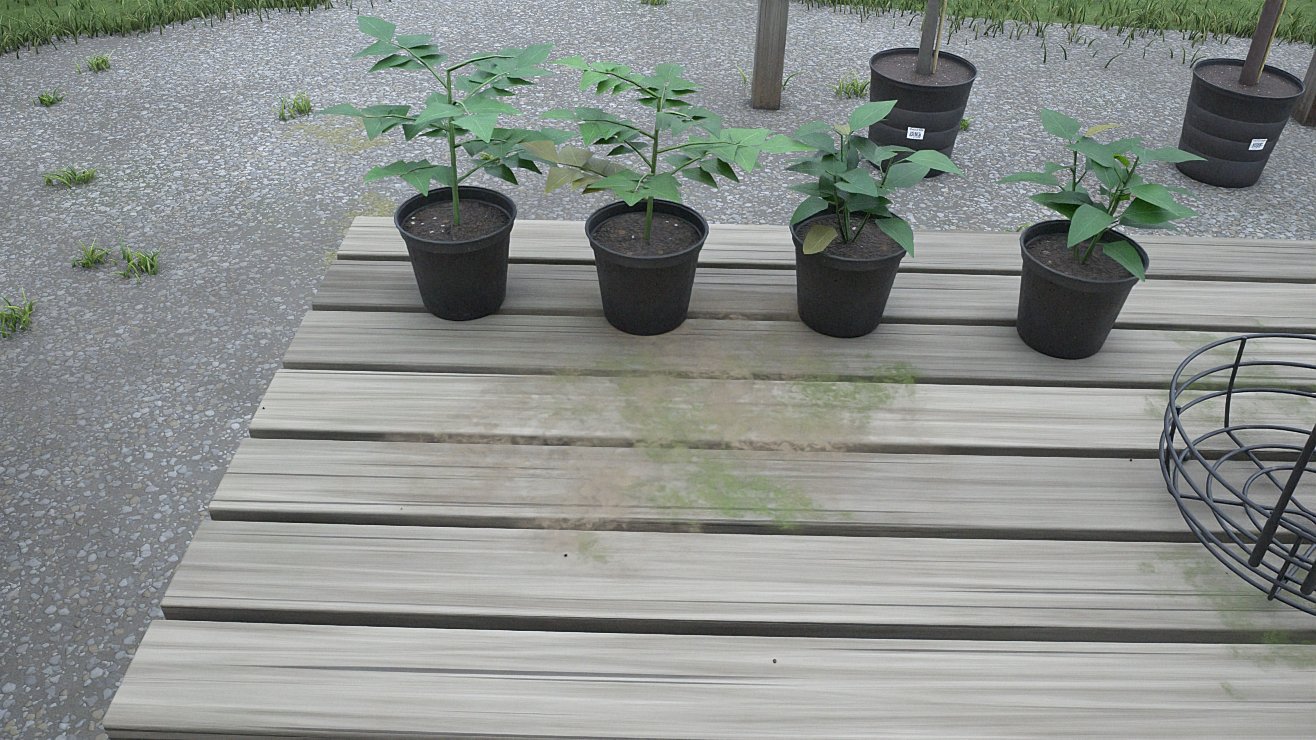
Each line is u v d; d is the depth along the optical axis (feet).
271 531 2.668
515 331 3.410
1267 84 9.854
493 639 2.407
